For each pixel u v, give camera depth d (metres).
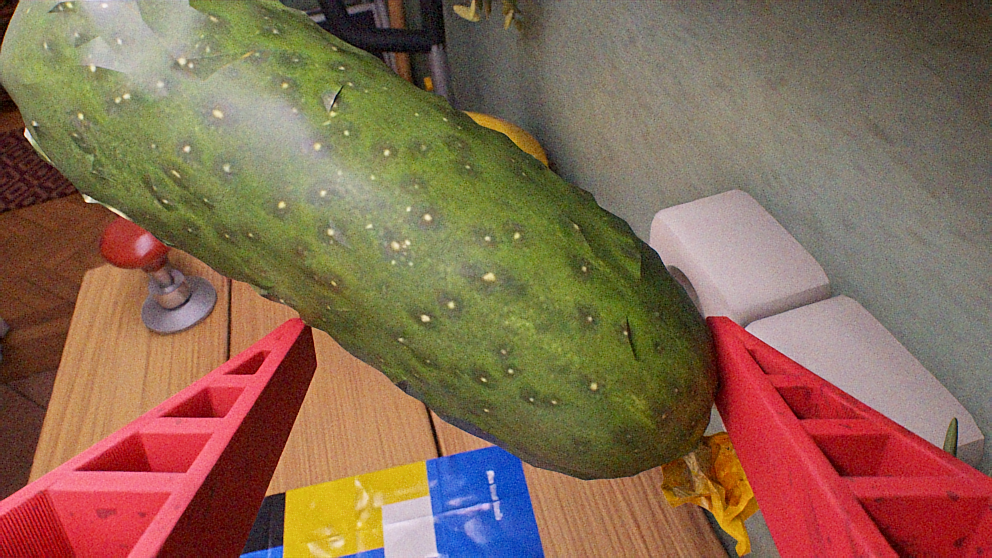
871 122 0.190
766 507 0.095
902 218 0.189
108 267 0.673
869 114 0.190
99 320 0.614
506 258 0.094
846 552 0.073
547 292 0.095
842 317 0.214
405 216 0.094
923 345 0.194
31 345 1.862
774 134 0.238
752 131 0.251
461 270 0.094
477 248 0.095
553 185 0.108
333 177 0.095
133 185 0.105
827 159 0.213
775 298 0.227
